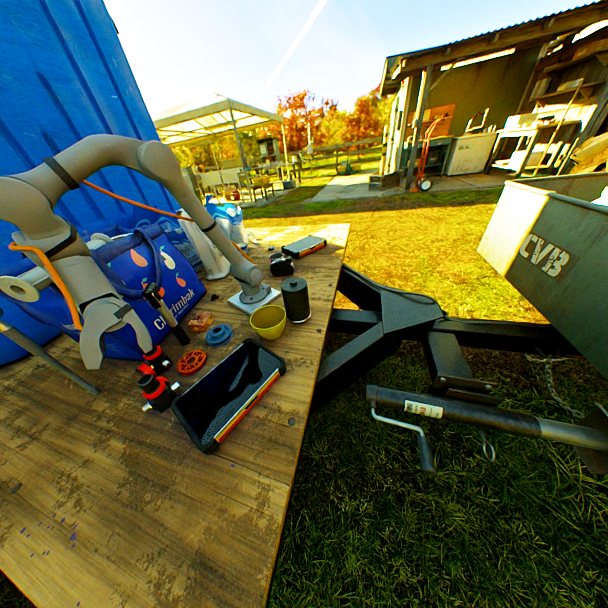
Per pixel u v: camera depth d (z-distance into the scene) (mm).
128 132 841
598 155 834
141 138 892
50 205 325
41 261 322
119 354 558
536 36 2832
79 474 357
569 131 3330
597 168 803
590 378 878
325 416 885
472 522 606
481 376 955
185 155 15224
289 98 12595
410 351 1113
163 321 608
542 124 3600
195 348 574
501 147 5085
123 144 371
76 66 683
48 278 386
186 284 698
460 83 4669
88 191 735
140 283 538
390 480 709
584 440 424
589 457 448
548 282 495
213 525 284
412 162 4031
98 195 763
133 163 392
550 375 641
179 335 566
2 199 278
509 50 3791
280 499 296
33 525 309
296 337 556
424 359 1070
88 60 706
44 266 329
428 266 1829
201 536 277
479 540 565
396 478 706
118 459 368
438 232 2399
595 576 510
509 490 637
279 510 287
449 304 1395
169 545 274
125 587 250
